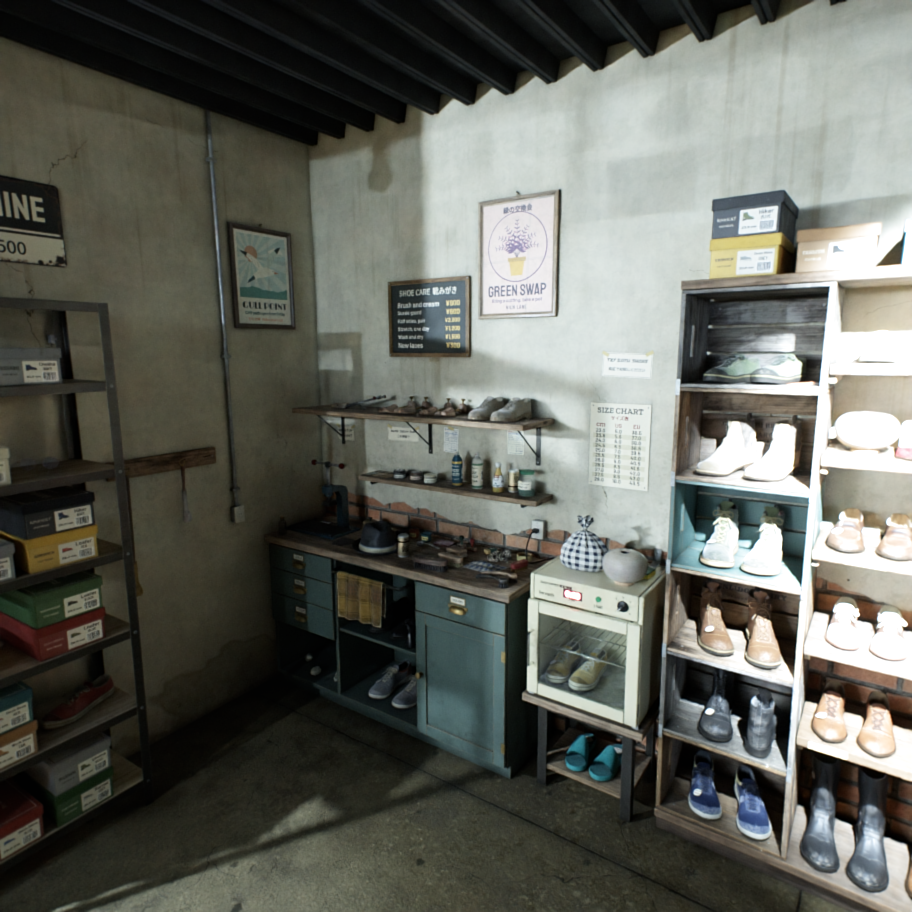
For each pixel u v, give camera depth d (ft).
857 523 6.734
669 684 7.832
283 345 11.195
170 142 9.204
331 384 11.794
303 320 11.519
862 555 6.394
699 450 8.034
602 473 8.972
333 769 9.188
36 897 7.189
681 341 6.969
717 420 7.889
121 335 8.862
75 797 7.780
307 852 7.715
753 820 7.473
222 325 10.097
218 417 10.244
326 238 11.334
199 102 9.269
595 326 8.736
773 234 6.340
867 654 6.551
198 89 9.209
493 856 7.629
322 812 8.357
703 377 7.035
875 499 7.188
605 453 8.903
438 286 10.076
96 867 7.565
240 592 10.923
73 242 8.264
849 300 7.057
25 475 7.341
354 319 11.236
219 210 9.935
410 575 9.188
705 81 7.557
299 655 11.803
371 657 11.179
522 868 7.457
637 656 7.566
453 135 9.573
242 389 10.572
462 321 9.914
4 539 7.375
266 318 10.810
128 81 8.551
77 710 8.001
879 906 6.674
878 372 6.034
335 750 9.613
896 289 6.813
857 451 6.568
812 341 7.198
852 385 7.153
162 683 9.878
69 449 8.356
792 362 6.869
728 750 7.348
